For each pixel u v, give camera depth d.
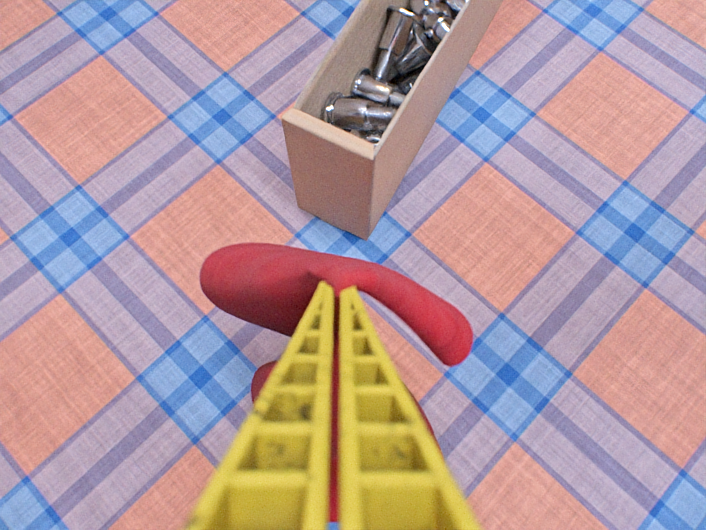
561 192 0.439
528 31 0.491
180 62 0.480
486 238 0.425
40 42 0.487
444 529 0.082
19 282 0.414
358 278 0.167
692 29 0.492
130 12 0.498
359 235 0.419
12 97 0.468
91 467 0.370
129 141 0.454
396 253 0.421
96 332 0.401
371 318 0.404
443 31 0.401
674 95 0.469
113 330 0.401
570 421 0.380
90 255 0.421
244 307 0.238
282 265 0.201
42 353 0.396
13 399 0.385
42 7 0.500
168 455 0.373
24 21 0.494
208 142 0.454
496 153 0.450
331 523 0.359
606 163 0.447
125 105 0.466
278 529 0.086
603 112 0.463
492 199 0.437
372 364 0.122
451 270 0.417
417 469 0.094
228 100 0.467
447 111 0.464
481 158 0.449
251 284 0.217
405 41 0.404
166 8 0.500
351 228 0.415
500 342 0.398
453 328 0.200
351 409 0.103
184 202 0.436
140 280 0.414
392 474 0.086
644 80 0.474
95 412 0.382
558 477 0.368
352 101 0.367
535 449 0.374
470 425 0.379
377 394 0.109
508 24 0.494
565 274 0.416
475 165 0.447
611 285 0.413
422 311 0.188
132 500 0.364
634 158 0.449
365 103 0.362
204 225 0.429
